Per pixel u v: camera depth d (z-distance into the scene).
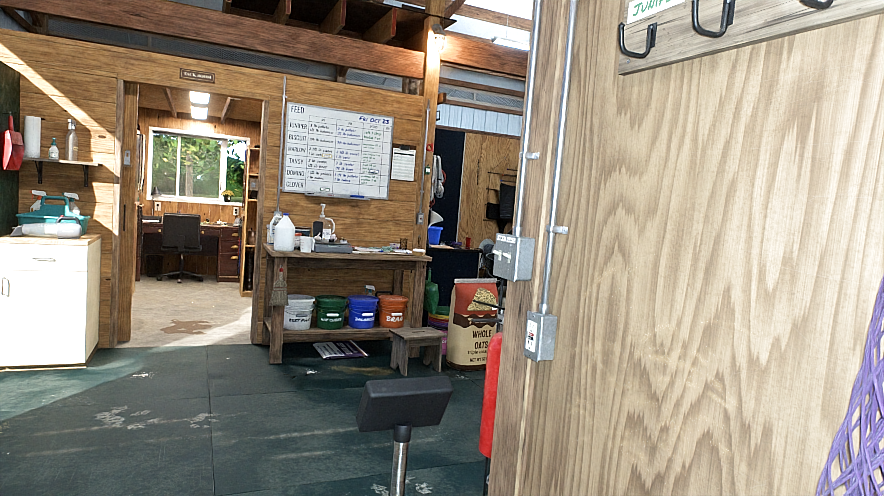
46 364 3.712
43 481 2.395
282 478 2.580
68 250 3.617
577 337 1.212
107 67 4.069
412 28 5.428
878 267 0.684
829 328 0.734
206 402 3.387
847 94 0.725
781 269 0.797
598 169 1.170
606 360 1.125
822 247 0.746
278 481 2.551
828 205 0.741
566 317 1.250
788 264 0.788
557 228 1.269
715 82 0.912
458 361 4.416
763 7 0.815
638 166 1.064
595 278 1.165
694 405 0.925
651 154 1.034
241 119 7.861
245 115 7.354
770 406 0.804
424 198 5.187
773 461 0.797
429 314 4.830
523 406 1.362
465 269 5.547
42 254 3.562
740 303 0.854
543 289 1.283
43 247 3.560
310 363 4.304
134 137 4.322
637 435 1.039
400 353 4.252
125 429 2.943
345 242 4.441
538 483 1.324
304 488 2.510
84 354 3.720
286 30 4.564
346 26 5.541
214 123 7.751
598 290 1.155
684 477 0.938
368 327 4.567
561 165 1.257
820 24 0.742
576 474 1.197
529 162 1.378
